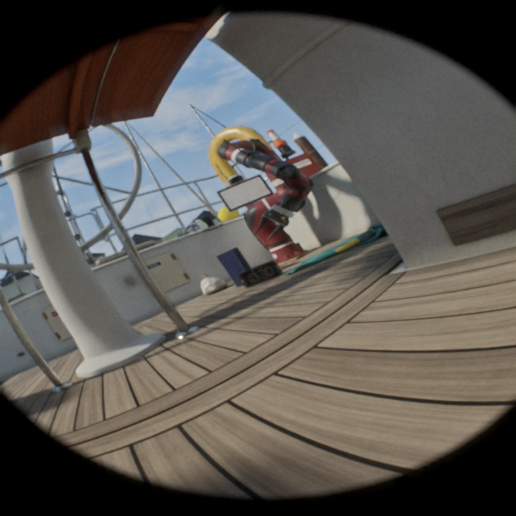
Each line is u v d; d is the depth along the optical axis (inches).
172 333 25.18
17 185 18.94
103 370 17.12
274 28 10.93
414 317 8.61
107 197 21.97
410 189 13.18
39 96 11.88
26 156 18.69
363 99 11.71
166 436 5.97
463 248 12.37
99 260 54.68
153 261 60.02
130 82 17.17
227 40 14.02
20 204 19.00
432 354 5.83
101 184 21.90
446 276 10.66
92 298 20.72
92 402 10.52
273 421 5.69
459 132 9.23
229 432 5.64
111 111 20.66
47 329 43.24
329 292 17.78
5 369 33.20
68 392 13.42
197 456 4.56
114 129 35.60
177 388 10.26
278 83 14.57
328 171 51.18
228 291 44.93
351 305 13.21
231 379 9.63
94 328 19.66
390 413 4.27
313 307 15.80
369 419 4.38
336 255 34.69
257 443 4.78
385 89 10.39
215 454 4.57
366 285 15.54
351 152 14.51
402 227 14.78
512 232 9.67
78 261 21.35
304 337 11.53
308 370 8.22
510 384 2.93
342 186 50.86
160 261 60.84
